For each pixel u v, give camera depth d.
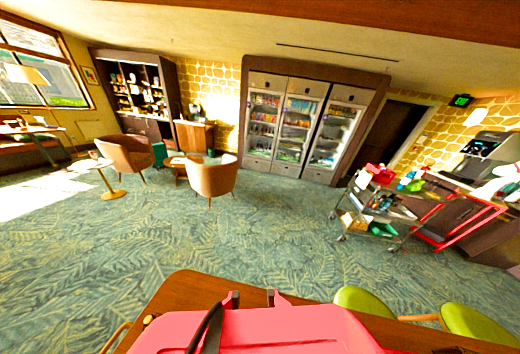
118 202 1.894
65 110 2.802
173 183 2.517
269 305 0.165
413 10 1.132
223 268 1.336
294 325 0.112
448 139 2.791
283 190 2.878
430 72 1.872
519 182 1.850
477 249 1.769
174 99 3.396
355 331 0.101
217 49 2.374
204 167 1.595
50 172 2.236
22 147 2.101
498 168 1.435
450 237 2.061
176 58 3.130
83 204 1.767
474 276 1.650
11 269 1.061
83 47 2.843
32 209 1.580
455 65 1.592
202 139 3.647
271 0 1.244
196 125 3.466
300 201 2.601
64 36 2.571
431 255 1.861
